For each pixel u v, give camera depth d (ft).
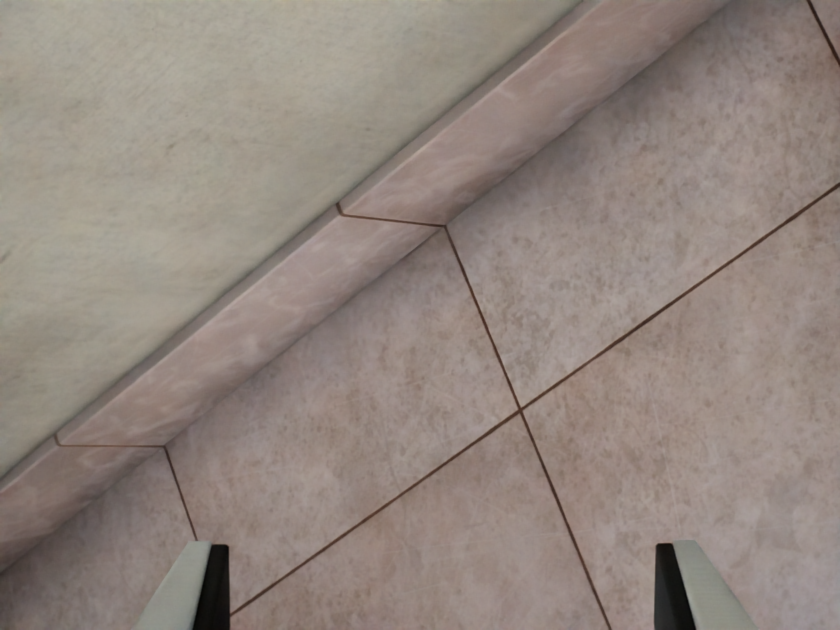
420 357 5.295
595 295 4.998
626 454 4.916
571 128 5.072
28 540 6.017
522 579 5.064
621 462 4.922
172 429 5.726
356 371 5.415
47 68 4.163
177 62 4.308
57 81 4.213
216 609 0.853
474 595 5.145
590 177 5.029
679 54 4.906
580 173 5.047
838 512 4.585
